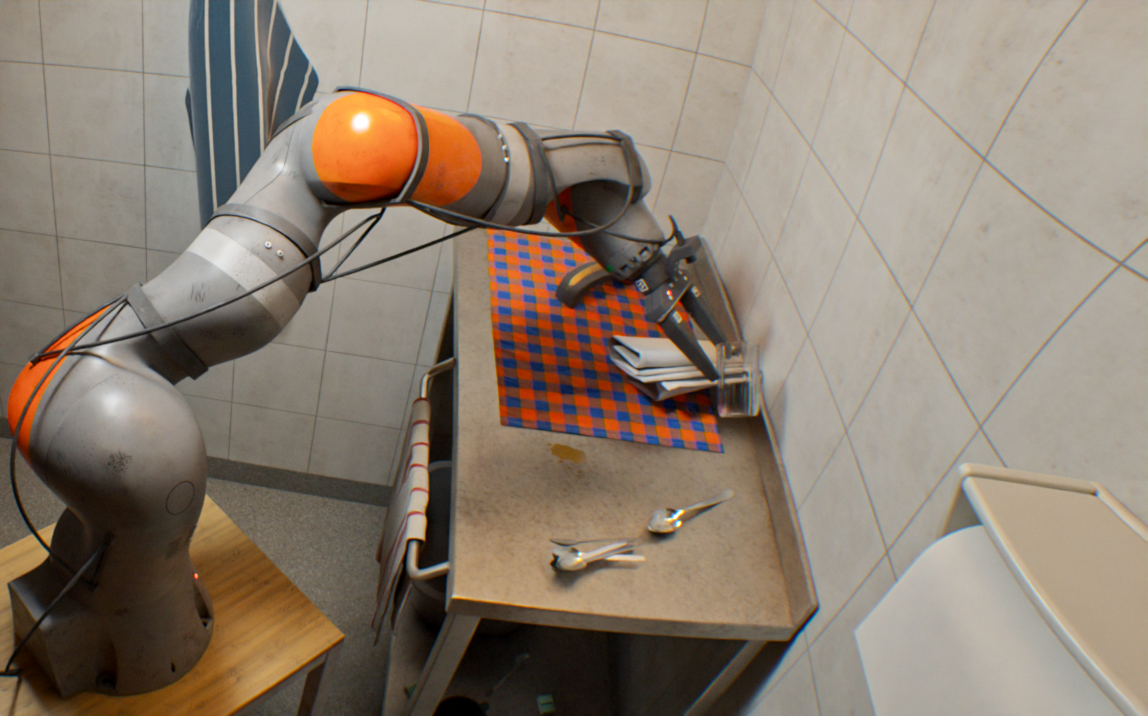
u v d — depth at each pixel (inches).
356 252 69.65
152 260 74.69
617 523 41.87
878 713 21.54
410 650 64.15
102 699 42.66
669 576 38.99
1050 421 21.56
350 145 36.25
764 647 39.08
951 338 27.38
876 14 34.46
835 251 39.08
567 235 36.08
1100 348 20.24
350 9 58.04
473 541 41.39
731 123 55.16
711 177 58.06
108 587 38.99
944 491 26.32
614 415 48.04
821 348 39.67
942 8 28.75
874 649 22.77
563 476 44.55
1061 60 22.57
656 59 54.23
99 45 63.90
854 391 35.34
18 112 68.89
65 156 70.42
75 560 39.33
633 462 45.16
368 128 35.91
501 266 59.50
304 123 38.81
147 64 64.01
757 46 51.11
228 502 86.94
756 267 49.95
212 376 81.01
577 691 60.21
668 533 41.13
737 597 37.52
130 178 70.31
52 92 67.15
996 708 17.24
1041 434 21.83
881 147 34.34
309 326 75.10
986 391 24.73
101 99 66.61
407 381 76.24
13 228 75.98
